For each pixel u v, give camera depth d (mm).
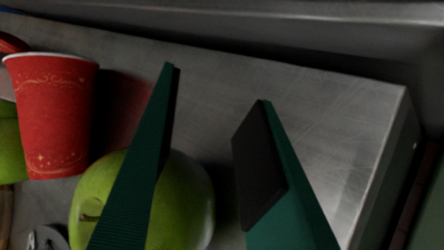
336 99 139
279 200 57
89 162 273
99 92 287
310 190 55
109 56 284
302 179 57
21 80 232
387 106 125
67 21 532
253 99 169
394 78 183
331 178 135
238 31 164
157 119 51
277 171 58
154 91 57
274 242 54
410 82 181
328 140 138
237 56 181
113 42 284
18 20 509
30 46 445
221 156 178
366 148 128
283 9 117
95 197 132
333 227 132
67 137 243
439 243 306
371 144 127
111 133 263
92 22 414
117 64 272
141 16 212
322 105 143
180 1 161
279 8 119
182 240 127
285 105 155
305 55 198
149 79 237
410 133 206
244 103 173
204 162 187
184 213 129
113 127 262
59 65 236
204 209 141
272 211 58
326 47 140
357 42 118
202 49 202
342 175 133
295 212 51
